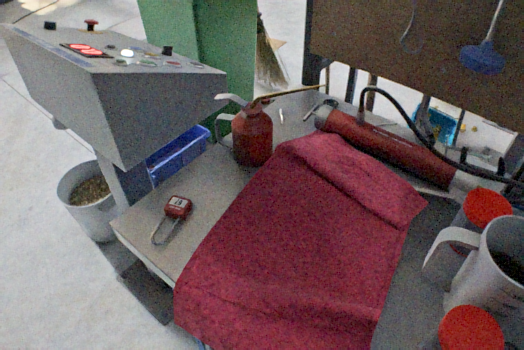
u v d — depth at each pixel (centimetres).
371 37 69.8
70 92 66.7
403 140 67.4
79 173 156.3
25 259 153.0
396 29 65.3
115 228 61.0
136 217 62.7
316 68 88.8
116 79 59.0
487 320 37.8
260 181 67.7
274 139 77.1
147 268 141.3
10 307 135.8
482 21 54.0
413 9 56.4
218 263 55.2
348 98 184.6
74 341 126.7
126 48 80.8
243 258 55.5
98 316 134.3
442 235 42.6
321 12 73.9
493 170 68.9
